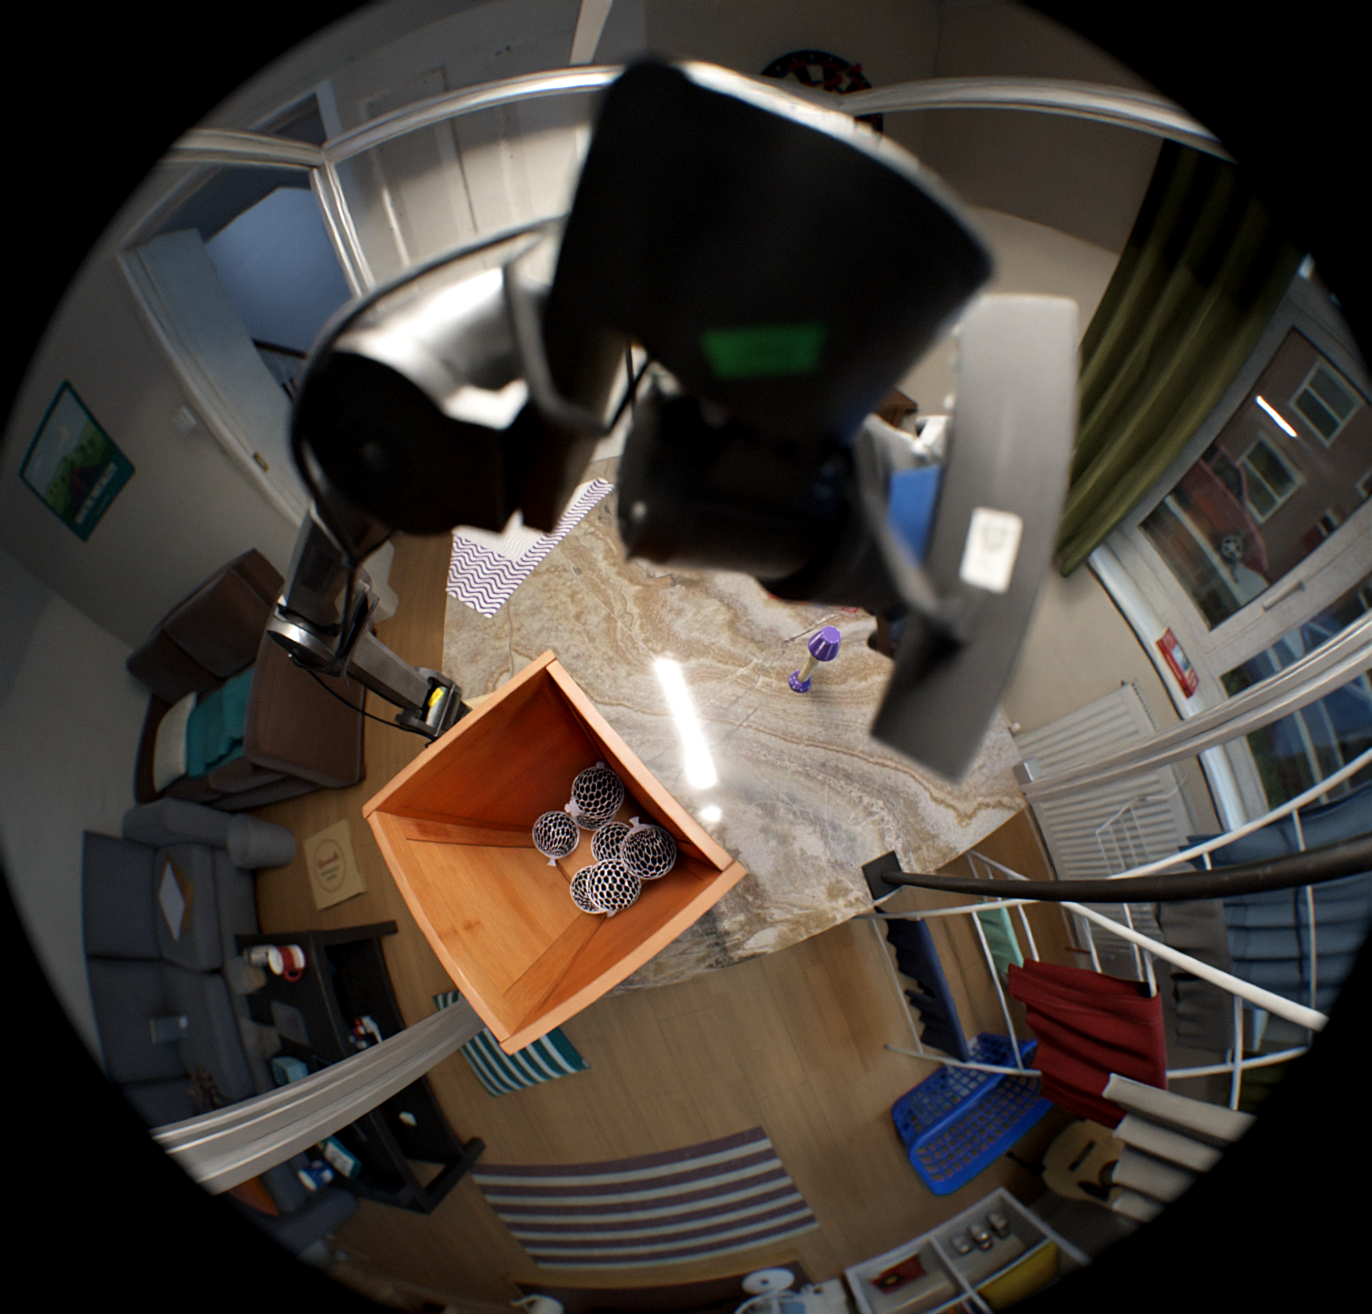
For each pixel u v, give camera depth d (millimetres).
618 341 73
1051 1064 238
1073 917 759
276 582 946
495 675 629
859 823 508
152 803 473
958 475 68
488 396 58
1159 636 543
